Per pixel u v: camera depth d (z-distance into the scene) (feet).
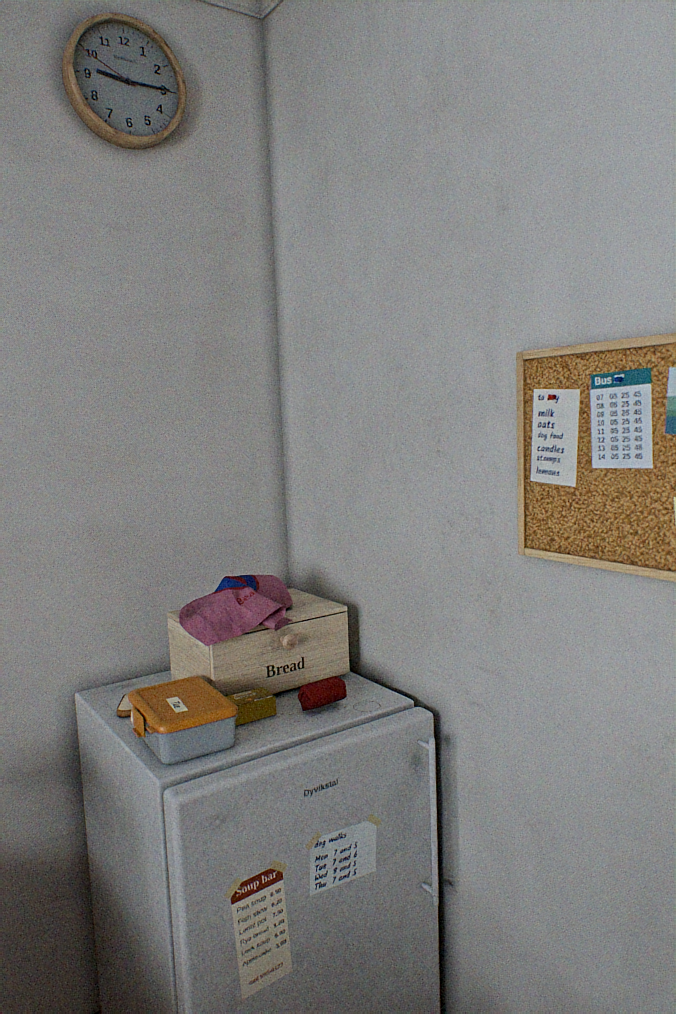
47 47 4.997
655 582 3.482
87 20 4.987
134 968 4.728
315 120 5.406
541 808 4.221
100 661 5.522
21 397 5.073
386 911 4.692
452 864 4.934
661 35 3.201
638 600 3.567
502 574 4.296
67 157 5.122
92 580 5.442
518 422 4.020
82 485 5.350
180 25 5.497
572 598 3.894
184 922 3.897
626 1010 3.864
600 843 3.898
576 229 3.652
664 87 3.212
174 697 4.526
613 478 3.579
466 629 4.596
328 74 5.220
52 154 5.066
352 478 5.460
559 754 4.072
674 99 3.181
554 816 4.146
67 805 5.465
